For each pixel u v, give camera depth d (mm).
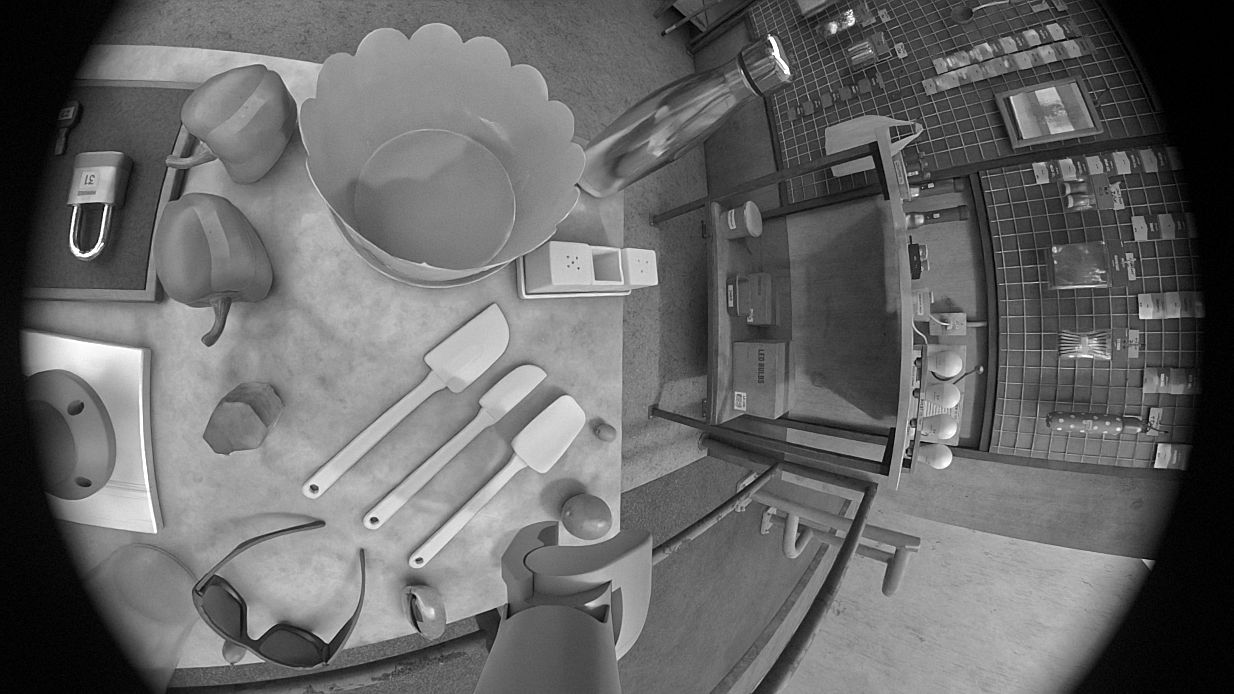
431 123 233
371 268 220
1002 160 474
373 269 221
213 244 105
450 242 262
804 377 1085
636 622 156
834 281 995
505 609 122
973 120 515
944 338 681
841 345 970
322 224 192
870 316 885
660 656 1284
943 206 664
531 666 74
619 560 157
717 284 966
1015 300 484
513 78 194
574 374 349
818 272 1046
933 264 707
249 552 132
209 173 125
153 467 91
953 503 591
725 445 1320
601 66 1068
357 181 206
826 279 1020
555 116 213
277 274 170
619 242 394
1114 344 239
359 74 133
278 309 171
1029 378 446
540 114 218
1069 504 305
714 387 965
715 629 1672
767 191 1215
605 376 377
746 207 890
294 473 170
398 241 232
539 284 274
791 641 337
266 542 144
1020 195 446
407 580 216
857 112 823
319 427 188
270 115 122
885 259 838
